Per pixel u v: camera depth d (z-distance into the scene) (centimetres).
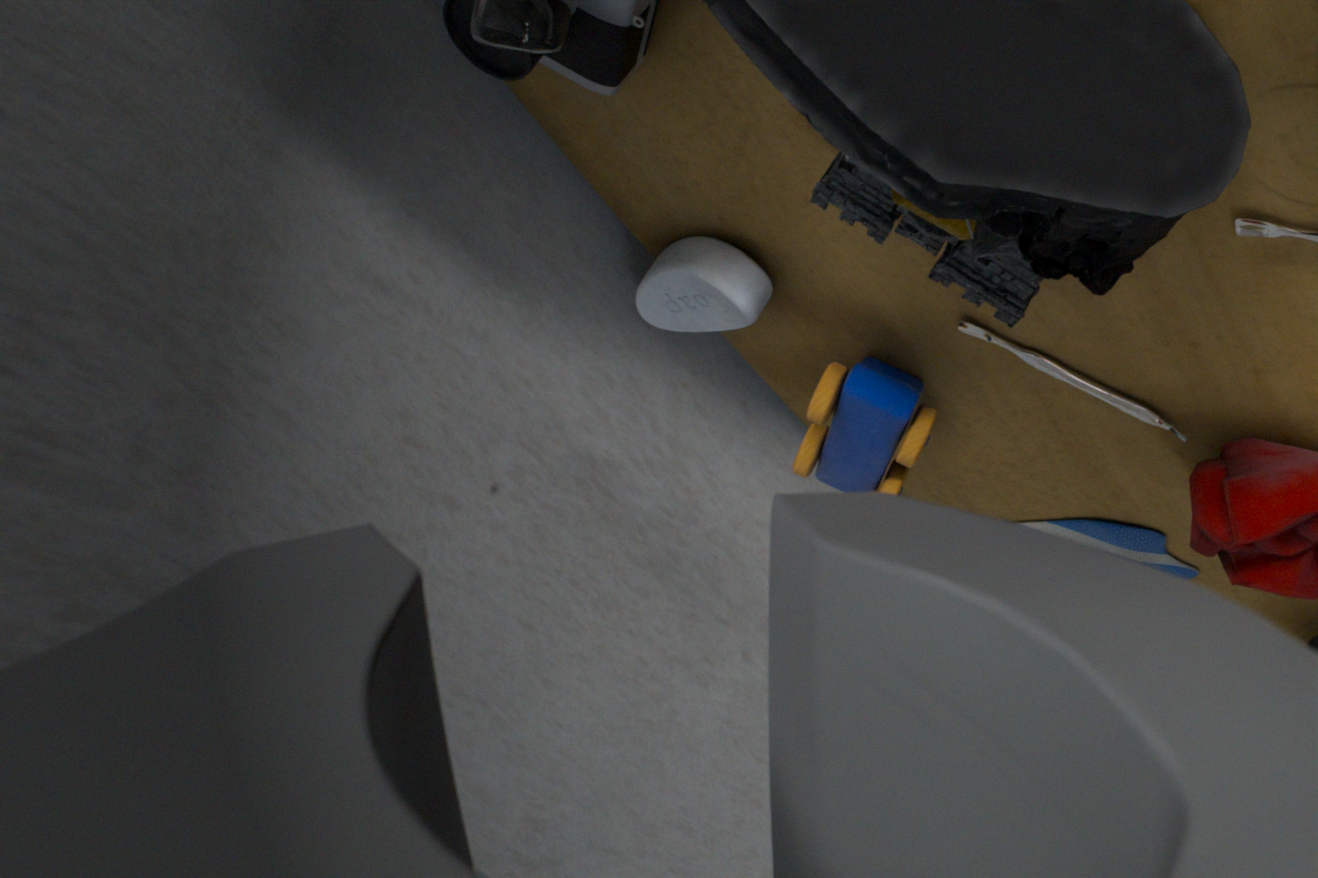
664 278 53.3
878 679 8.2
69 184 31.1
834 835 9.1
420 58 42.6
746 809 67.0
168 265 33.6
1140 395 55.4
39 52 30.6
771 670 11.2
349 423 41.7
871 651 8.2
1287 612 72.4
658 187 50.8
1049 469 64.8
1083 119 30.9
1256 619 7.3
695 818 63.0
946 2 29.6
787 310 57.6
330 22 38.2
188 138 33.9
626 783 58.1
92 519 32.0
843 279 53.7
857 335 57.9
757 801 67.9
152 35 32.8
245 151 35.7
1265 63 35.7
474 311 47.8
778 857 11.8
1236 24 34.6
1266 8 33.7
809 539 8.8
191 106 33.9
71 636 31.6
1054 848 6.8
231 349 36.1
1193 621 7.1
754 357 63.1
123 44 32.1
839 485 62.5
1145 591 7.6
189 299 34.4
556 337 52.7
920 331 55.9
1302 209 41.2
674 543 61.3
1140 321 50.2
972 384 59.0
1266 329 48.1
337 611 5.7
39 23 30.6
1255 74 36.2
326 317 40.1
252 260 36.5
